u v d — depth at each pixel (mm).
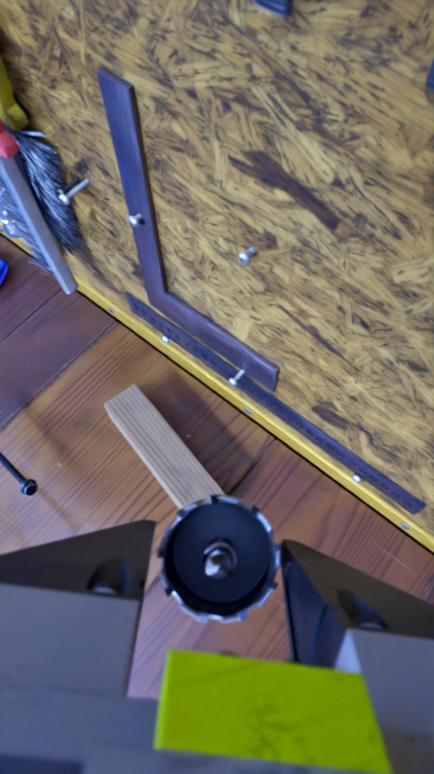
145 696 408
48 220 435
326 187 236
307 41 192
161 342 511
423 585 438
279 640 423
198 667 75
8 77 346
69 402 511
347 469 446
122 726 76
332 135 214
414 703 89
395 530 457
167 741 64
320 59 194
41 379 521
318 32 187
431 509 398
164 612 433
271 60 207
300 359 363
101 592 105
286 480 476
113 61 268
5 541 458
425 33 165
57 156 381
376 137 201
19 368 526
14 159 366
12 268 577
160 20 229
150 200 337
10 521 465
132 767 61
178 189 311
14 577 105
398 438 353
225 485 475
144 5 229
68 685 82
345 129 208
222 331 405
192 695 71
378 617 116
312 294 300
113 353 532
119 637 91
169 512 466
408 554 449
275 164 246
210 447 490
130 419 467
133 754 62
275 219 274
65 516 466
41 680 82
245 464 483
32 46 304
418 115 185
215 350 435
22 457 489
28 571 109
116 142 310
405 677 94
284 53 201
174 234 352
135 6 233
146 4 228
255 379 425
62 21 272
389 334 281
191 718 68
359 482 435
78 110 321
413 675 95
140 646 423
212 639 424
